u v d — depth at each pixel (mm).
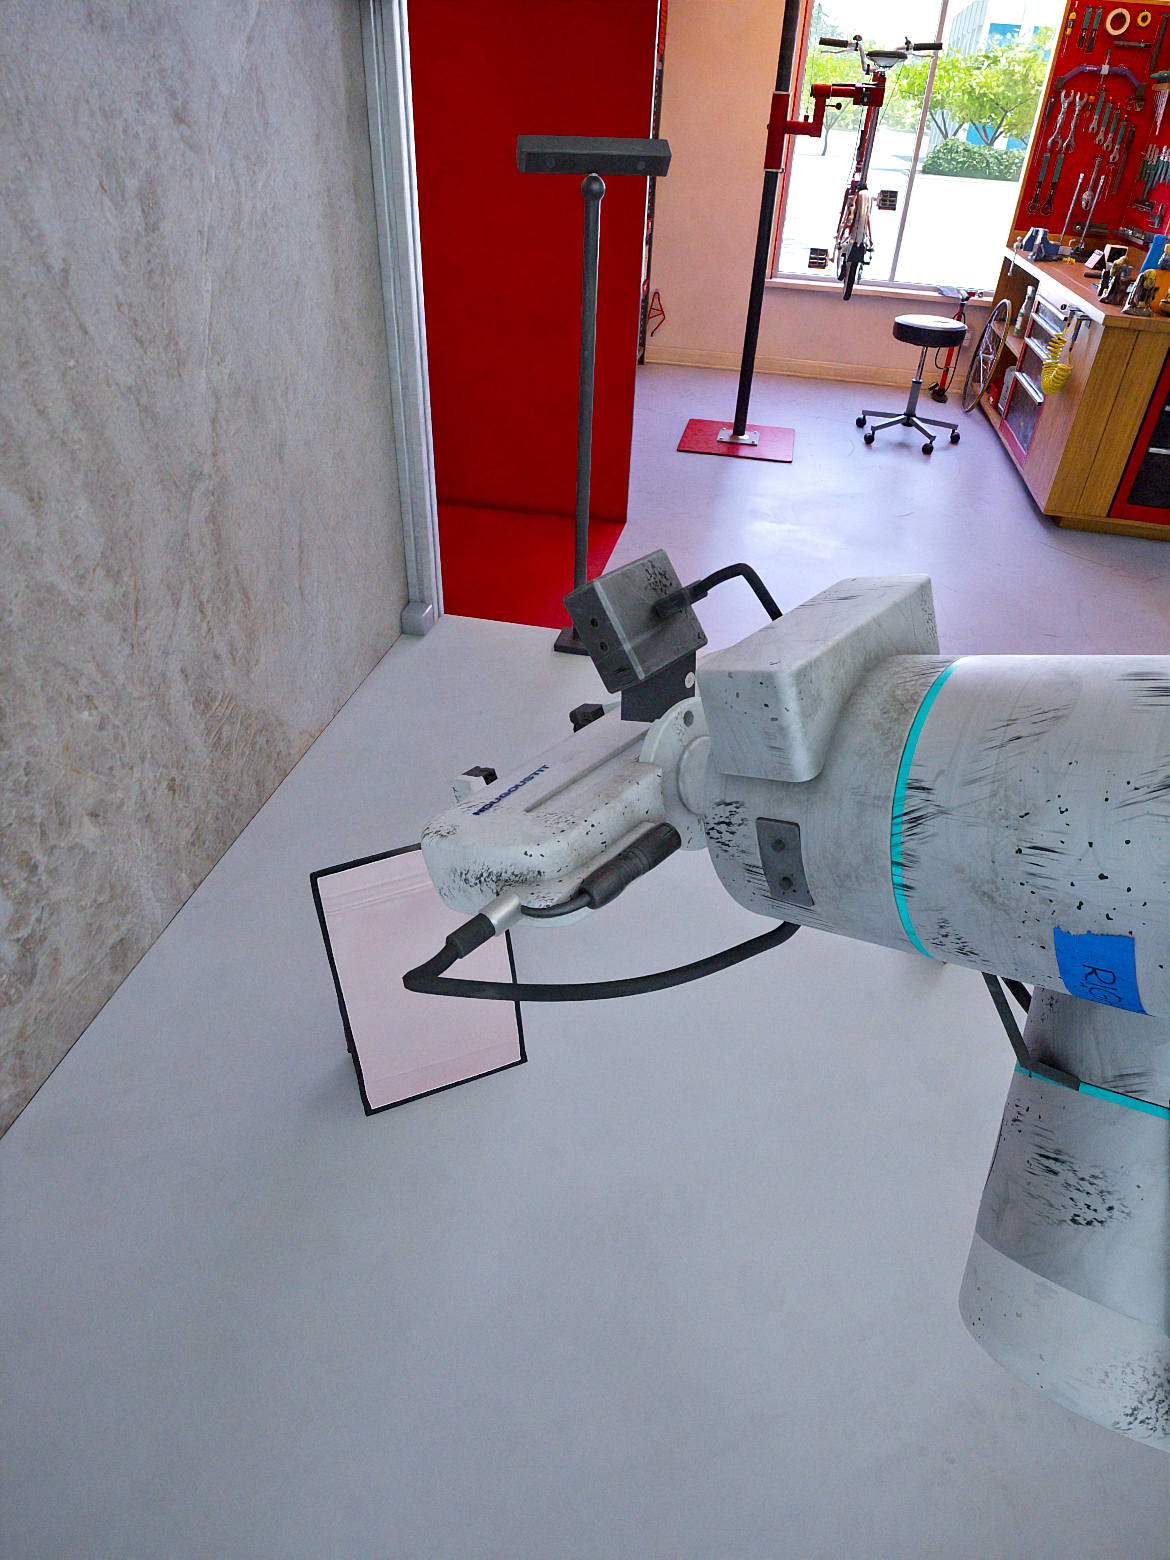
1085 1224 258
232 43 729
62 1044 736
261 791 1004
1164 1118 254
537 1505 509
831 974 842
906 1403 557
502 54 2788
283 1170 670
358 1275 611
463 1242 633
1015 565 3476
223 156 748
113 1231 627
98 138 610
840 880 267
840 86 3685
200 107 707
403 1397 552
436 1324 588
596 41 2717
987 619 3090
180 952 836
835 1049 775
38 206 572
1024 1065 283
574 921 314
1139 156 4608
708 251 5495
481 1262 622
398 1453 528
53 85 563
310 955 840
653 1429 543
